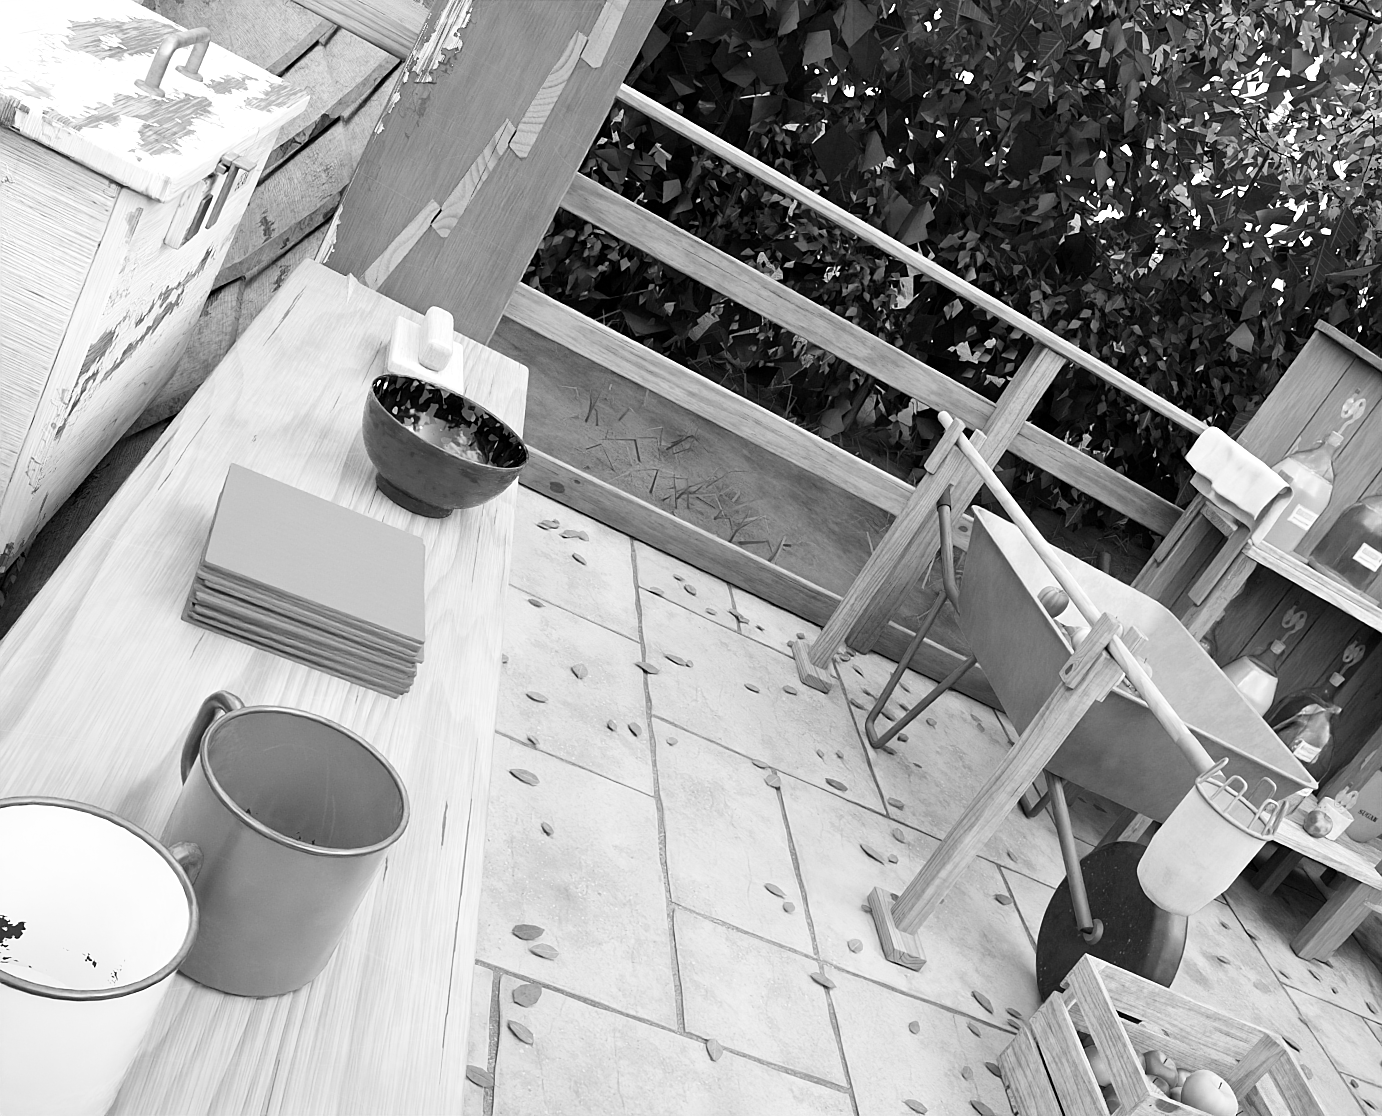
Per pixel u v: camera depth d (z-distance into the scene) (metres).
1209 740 2.533
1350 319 6.798
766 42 5.032
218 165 0.907
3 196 0.799
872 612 3.674
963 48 5.104
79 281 0.826
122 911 0.434
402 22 1.285
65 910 0.437
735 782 2.718
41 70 0.842
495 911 1.981
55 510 0.992
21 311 0.829
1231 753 2.554
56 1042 0.367
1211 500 3.382
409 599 0.738
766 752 2.907
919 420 6.092
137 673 0.621
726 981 2.132
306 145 1.746
